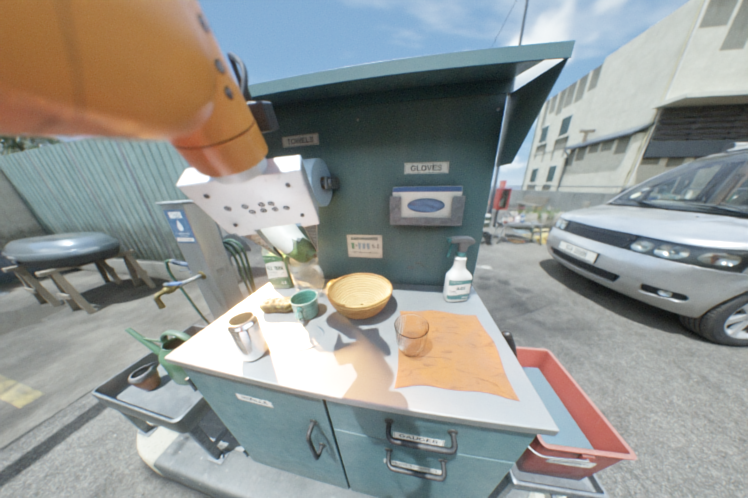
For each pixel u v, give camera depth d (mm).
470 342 472
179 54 61
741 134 5452
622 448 406
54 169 2400
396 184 624
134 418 805
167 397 760
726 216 1402
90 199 2507
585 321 1700
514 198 10211
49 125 59
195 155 140
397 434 398
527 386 358
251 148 159
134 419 805
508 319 1789
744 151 1739
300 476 722
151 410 709
